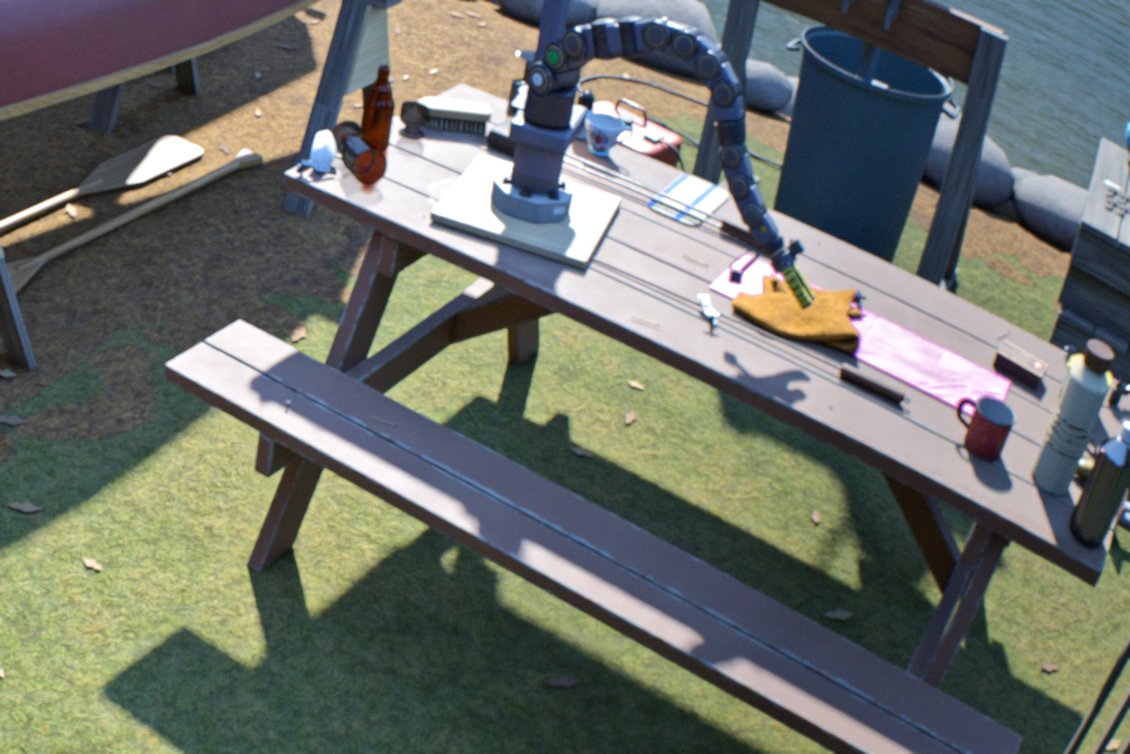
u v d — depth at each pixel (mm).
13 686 2790
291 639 2913
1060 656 2770
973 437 2201
